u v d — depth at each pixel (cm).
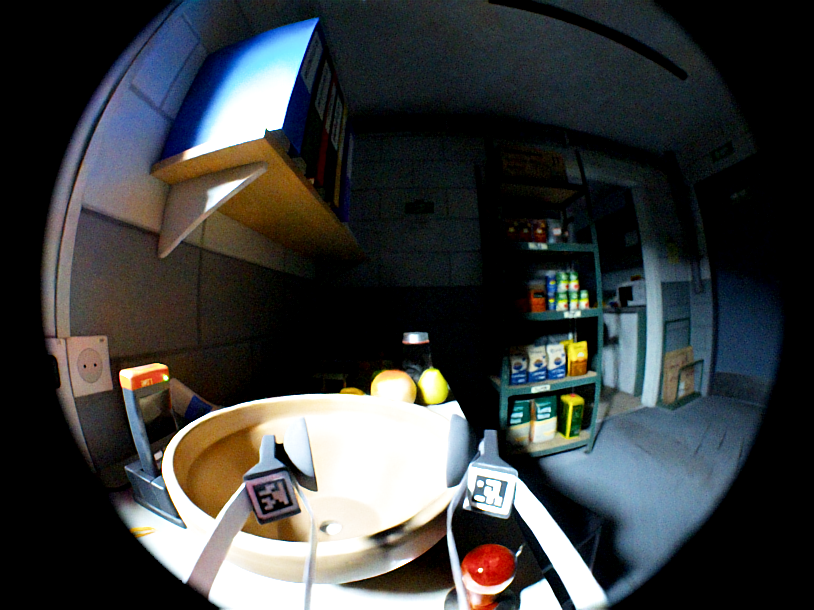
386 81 143.9
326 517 21.8
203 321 48.0
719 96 72.1
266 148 32.2
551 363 137.1
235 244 61.2
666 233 178.0
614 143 184.4
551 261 173.6
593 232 138.5
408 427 30.6
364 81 142.2
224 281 56.7
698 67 63.1
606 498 81.2
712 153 117.3
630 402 186.4
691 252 162.3
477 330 169.1
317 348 125.2
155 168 29.1
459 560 16.5
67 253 13.6
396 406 32.2
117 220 23.9
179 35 22.5
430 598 11.8
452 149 179.6
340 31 98.5
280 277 89.1
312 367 96.7
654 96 111.3
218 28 32.4
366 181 176.7
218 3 27.2
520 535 18.7
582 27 77.5
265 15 47.9
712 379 134.5
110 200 21.5
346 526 20.7
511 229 142.7
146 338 30.7
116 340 23.6
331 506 23.9
